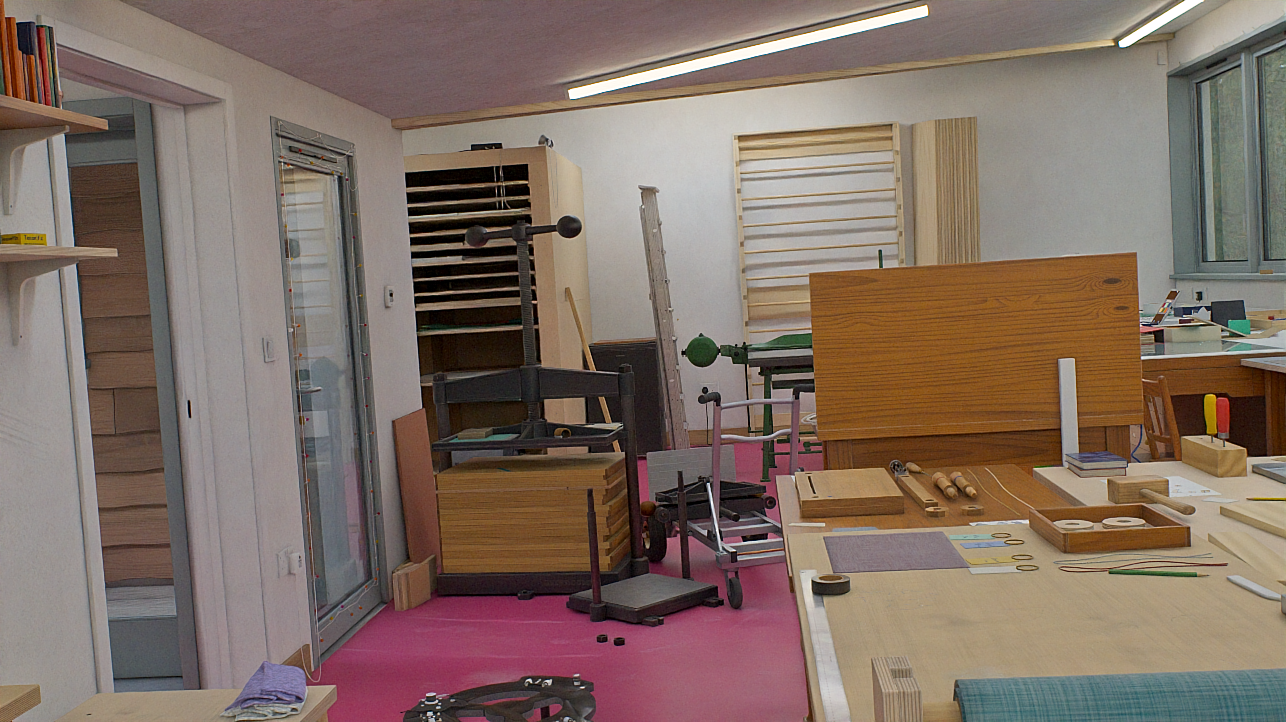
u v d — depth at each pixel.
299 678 2.972
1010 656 1.611
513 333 10.480
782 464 9.061
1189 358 5.617
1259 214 8.649
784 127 10.202
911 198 10.151
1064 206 10.050
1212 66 9.291
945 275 3.687
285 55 4.529
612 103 6.977
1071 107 9.995
